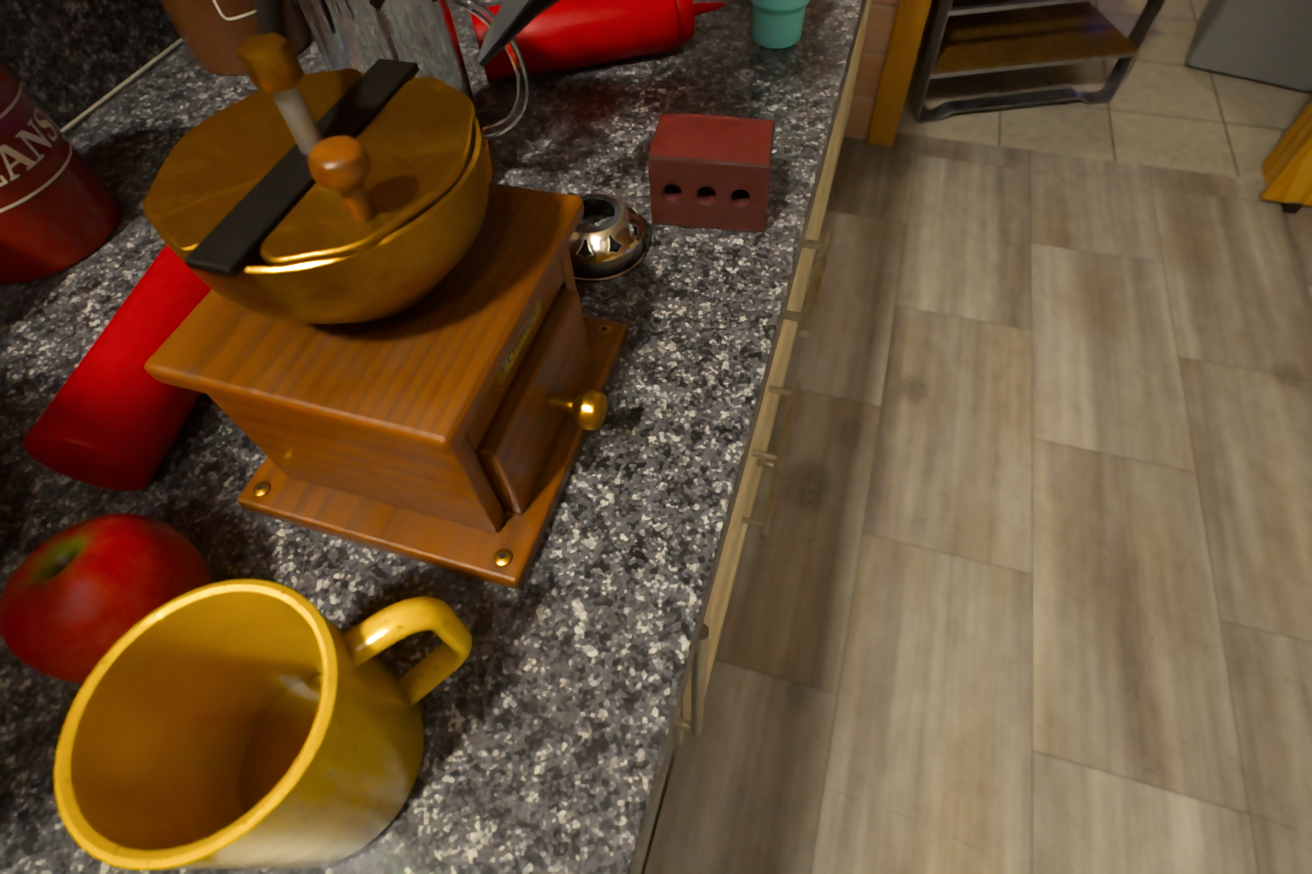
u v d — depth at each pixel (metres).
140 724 0.230
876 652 1.178
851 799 1.056
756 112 0.533
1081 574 1.236
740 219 0.448
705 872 1.012
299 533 0.346
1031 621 1.194
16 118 0.418
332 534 0.339
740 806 1.058
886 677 1.154
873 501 1.341
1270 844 0.994
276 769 0.278
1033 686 1.133
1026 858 1.001
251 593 0.229
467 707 0.294
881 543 1.291
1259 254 1.662
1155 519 1.288
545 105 0.553
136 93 0.599
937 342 1.557
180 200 0.231
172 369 0.267
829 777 1.074
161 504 0.360
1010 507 1.318
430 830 0.269
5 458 0.382
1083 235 1.729
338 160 0.197
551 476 0.343
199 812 0.244
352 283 0.224
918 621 1.204
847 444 1.417
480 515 0.312
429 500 0.316
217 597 0.230
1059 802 1.038
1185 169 1.855
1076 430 1.407
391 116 0.252
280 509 0.341
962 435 1.415
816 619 1.216
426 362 0.262
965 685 1.140
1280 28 1.936
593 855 0.261
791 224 0.457
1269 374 1.461
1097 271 1.657
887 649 1.180
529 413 0.311
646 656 0.303
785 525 1.322
